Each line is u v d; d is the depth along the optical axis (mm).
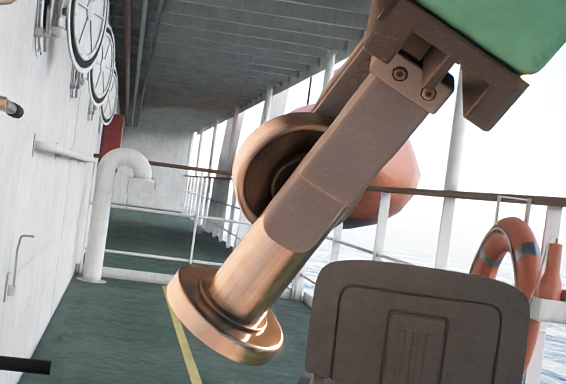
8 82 2450
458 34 318
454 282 2398
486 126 330
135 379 5039
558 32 313
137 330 6615
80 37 4000
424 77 331
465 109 332
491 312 2411
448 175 5611
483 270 4577
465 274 2394
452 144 5611
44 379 4761
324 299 2482
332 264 2464
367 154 362
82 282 8921
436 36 319
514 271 4126
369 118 355
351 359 2479
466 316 2413
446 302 2410
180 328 6946
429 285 2406
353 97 360
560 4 310
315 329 2499
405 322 2428
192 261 9677
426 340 2424
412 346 2431
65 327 6351
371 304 2446
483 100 326
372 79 351
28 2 2638
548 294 3904
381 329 2448
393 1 320
